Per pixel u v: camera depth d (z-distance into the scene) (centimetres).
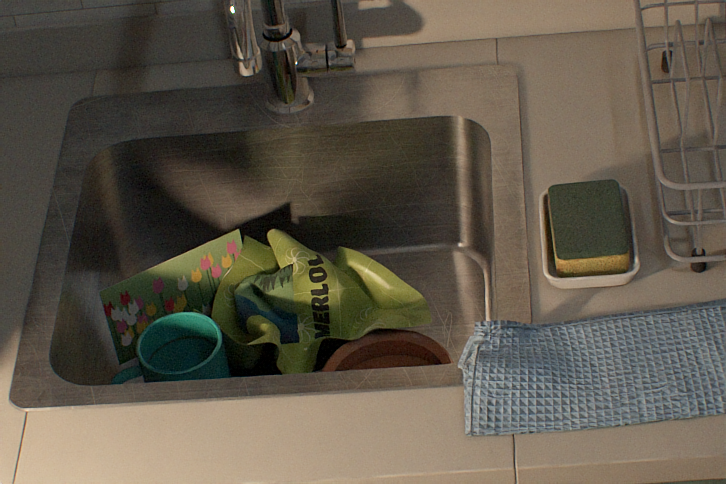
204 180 197.8
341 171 196.5
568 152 185.9
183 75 202.0
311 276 191.3
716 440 157.3
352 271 194.5
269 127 193.6
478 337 165.8
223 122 195.0
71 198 188.9
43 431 166.7
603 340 166.0
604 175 182.8
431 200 198.4
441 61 198.6
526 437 160.0
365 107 194.1
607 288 171.7
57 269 181.5
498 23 199.1
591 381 163.0
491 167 186.6
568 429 159.8
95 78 203.7
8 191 191.3
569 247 170.8
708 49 195.2
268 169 196.7
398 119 192.3
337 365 186.0
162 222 201.3
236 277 193.7
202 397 167.1
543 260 172.7
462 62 198.1
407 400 164.6
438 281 198.2
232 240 192.4
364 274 193.7
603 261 170.9
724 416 159.0
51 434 166.3
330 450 161.4
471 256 200.3
